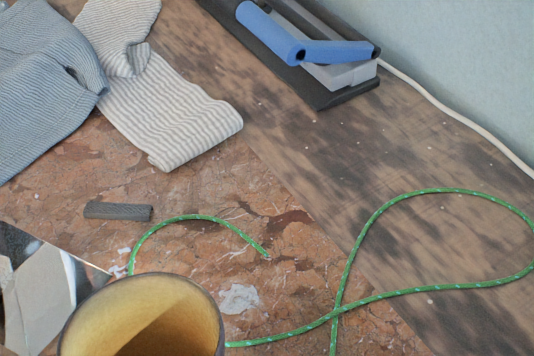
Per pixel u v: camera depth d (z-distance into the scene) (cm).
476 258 50.2
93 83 64.2
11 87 64.3
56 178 58.1
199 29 74.3
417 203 54.3
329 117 62.6
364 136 60.4
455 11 60.0
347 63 63.4
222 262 50.7
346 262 50.2
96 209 54.4
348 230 52.6
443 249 50.9
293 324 46.6
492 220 52.7
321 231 52.5
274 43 58.3
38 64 64.8
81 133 62.3
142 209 54.2
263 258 50.8
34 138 61.5
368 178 56.6
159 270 50.5
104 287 37.8
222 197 55.6
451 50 62.3
